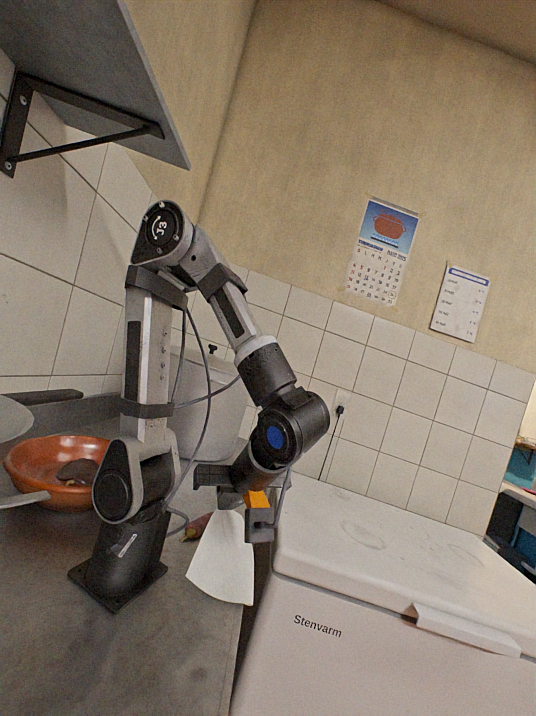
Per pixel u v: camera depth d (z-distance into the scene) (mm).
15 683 233
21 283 505
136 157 709
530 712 624
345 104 1166
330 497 976
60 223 548
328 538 700
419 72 1164
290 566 594
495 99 1174
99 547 327
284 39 1149
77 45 336
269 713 614
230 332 305
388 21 1152
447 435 1241
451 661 615
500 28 1102
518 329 1224
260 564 784
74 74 381
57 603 304
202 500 609
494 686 619
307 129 1169
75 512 445
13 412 312
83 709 232
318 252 1195
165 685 267
